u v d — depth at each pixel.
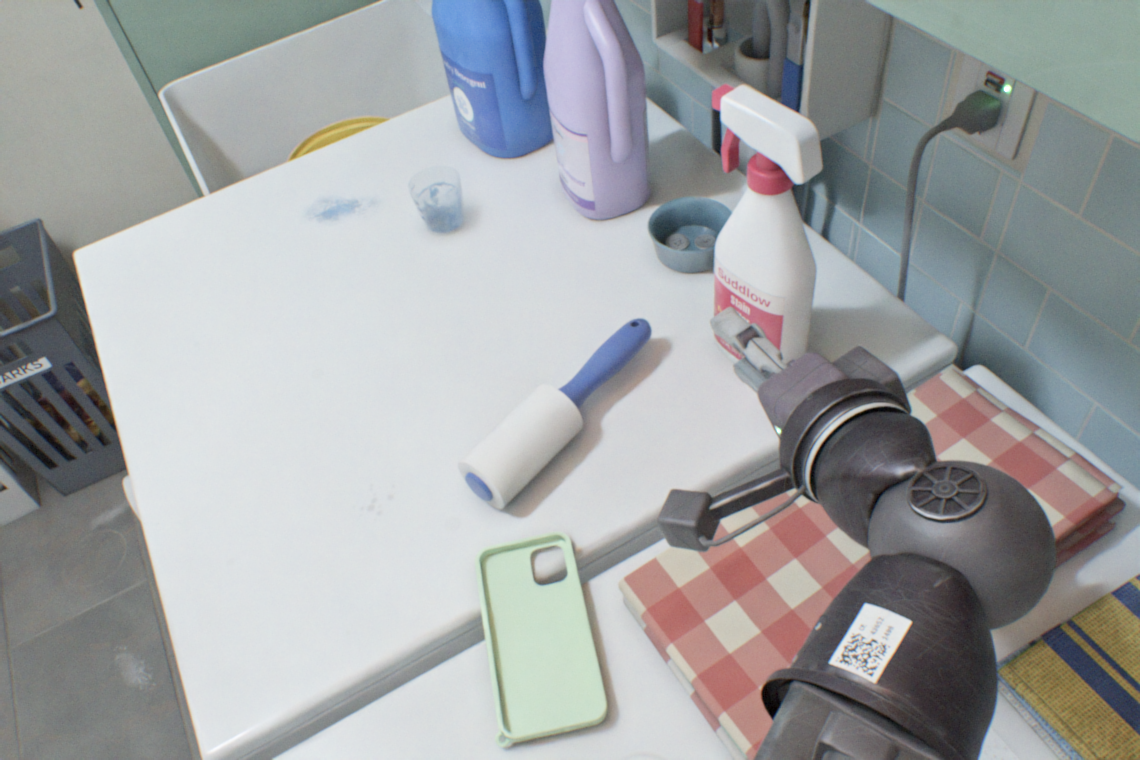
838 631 0.347
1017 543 0.356
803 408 0.447
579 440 0.774
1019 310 0.808
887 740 0.273
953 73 0.754
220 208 1.073
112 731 1.717
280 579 0.728
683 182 0.978
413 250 0.970
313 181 1.081
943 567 0.357
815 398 0.445
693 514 0.457
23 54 1.811
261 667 0.680
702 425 0.766
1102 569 0.636
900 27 0.782
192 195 2.180
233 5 1.551
